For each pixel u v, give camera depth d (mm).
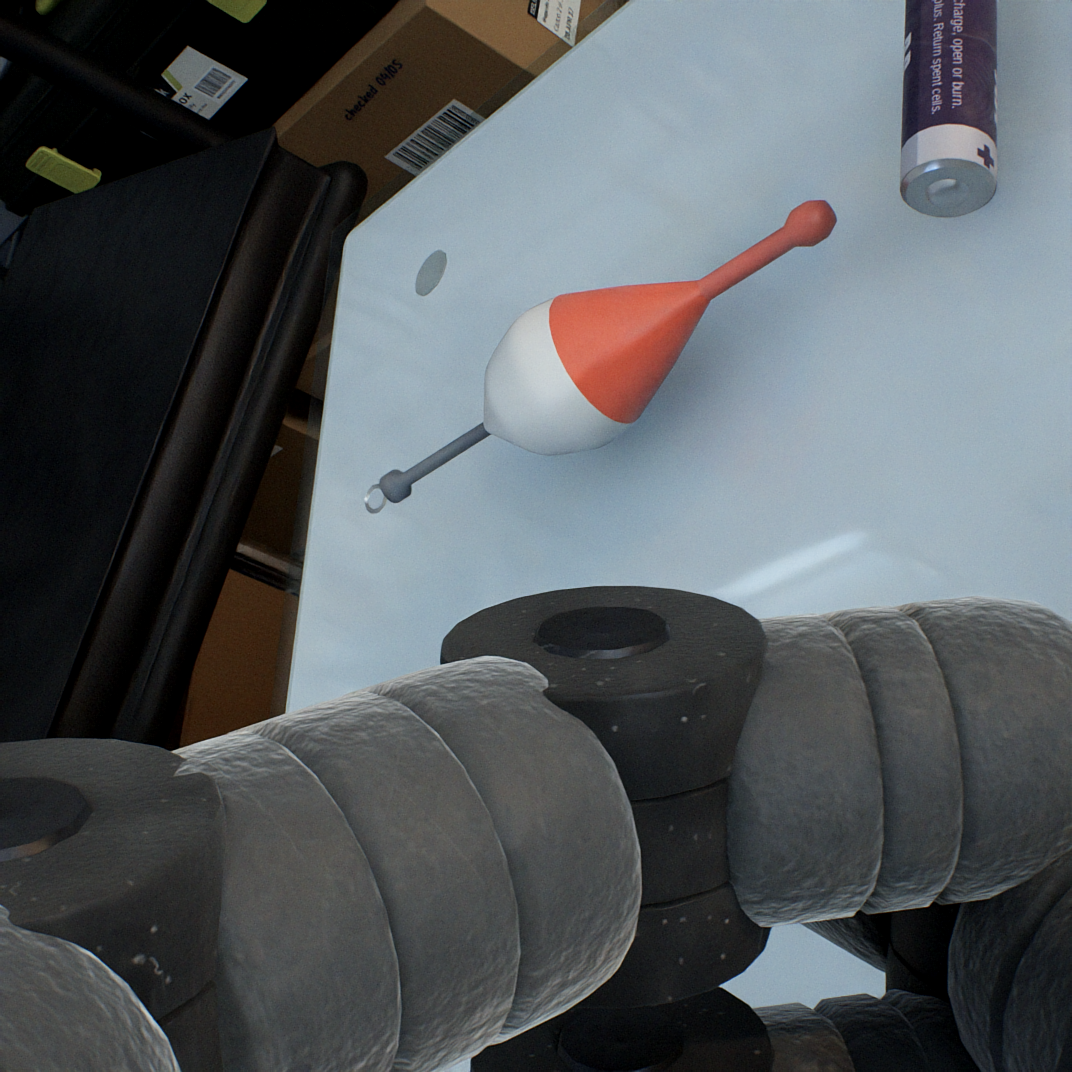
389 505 407
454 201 436
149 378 1164
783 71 348
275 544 2127
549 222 397
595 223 382
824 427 301
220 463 1144
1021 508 261
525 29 1457
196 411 1131
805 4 350
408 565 391
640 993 115
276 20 1441
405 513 400
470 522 378
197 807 94
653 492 332
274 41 1460
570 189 395
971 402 277
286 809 97
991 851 116
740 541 307
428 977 99
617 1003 115
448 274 425
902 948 135
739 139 351
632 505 335
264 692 1883
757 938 119
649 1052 126
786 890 115
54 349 1338
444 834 101
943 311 289
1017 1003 116
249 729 107
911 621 120
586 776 107
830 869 115
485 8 1432
